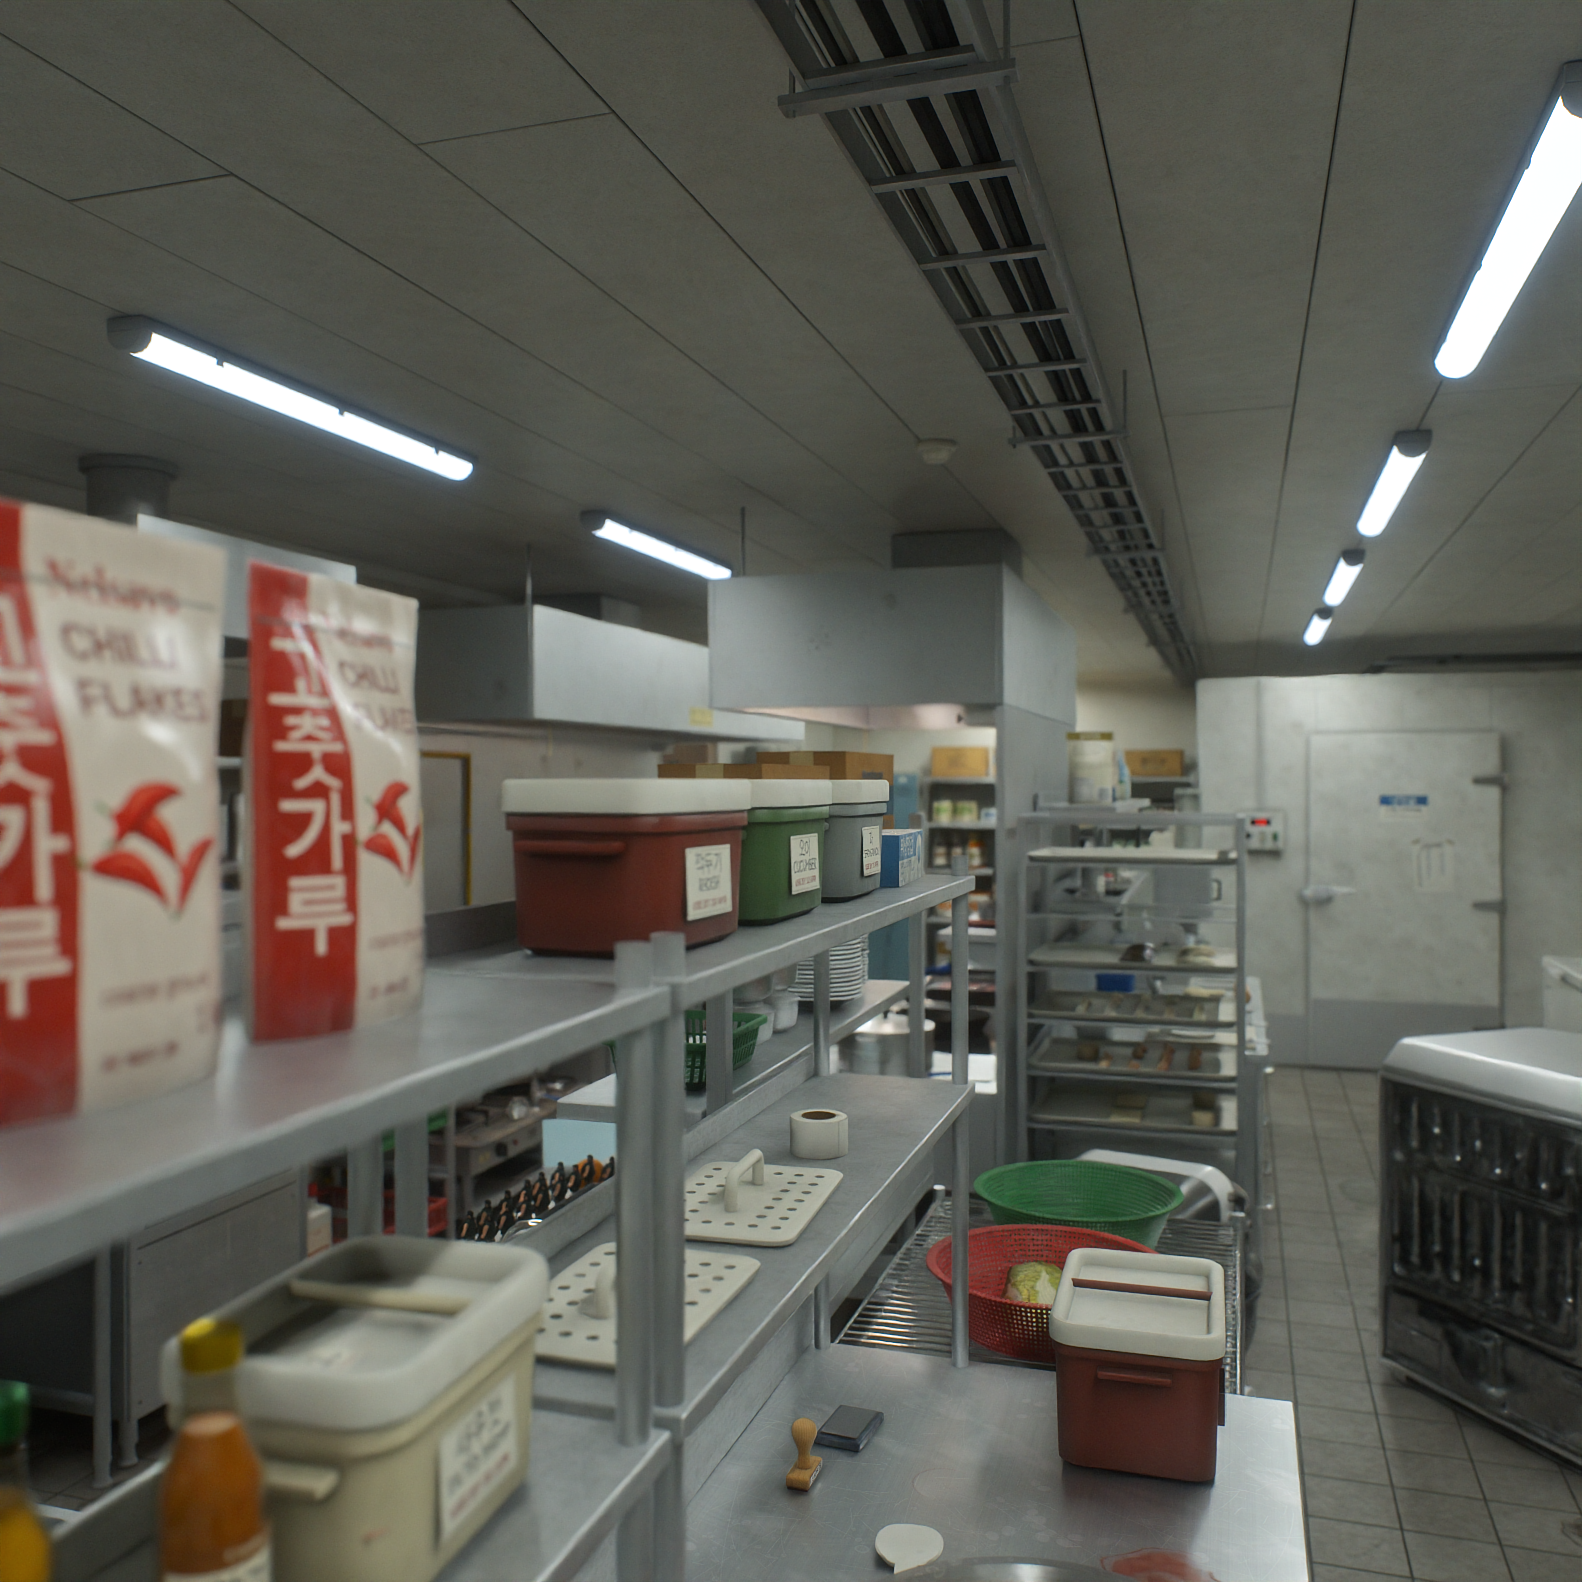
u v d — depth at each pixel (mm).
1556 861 8003
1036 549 5284
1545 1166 3535
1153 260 2352
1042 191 1862
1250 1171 4470
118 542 645
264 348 2824
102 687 616
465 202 2114
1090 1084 4624
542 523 4744
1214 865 3985
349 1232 1015
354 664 822
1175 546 5218
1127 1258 2010
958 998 2067
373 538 5032
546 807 1101
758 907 1348
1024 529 4865
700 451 3710
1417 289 2493
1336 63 1708
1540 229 2066
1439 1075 3840
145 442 3605
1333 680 8367
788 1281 1256
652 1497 957
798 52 1468
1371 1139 6684
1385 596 6648
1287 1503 1679
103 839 599
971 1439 1843
